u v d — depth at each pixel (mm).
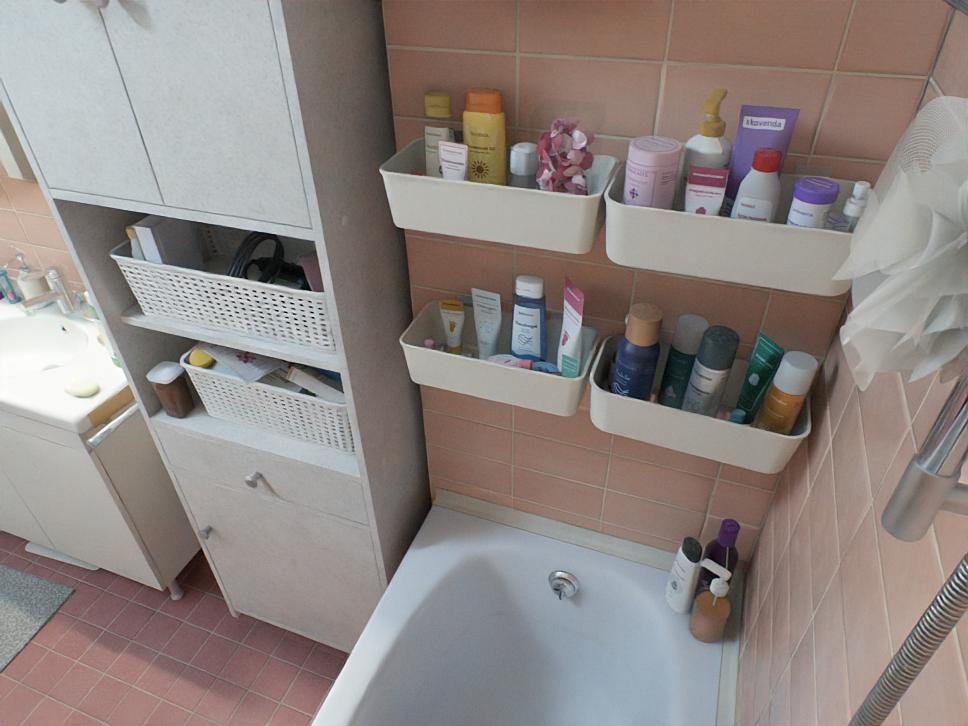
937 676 443
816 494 880
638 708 1391
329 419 1288
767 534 1175
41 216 1775
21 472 1761
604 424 1036
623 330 1111
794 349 1019
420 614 1340
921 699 459
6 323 1852
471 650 1559
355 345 1132
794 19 775
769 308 995
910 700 476
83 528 1832
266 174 944
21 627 1926
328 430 1315
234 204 1000
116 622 1939
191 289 1314
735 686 1162
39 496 1813
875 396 709
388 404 1311
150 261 1238
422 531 1487
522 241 912
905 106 785
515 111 961
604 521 1408
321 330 1159
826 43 778
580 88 909
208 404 1426
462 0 897
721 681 1196
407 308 1306
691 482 1253
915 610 499
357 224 1057
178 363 1418
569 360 1027
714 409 979
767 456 955
